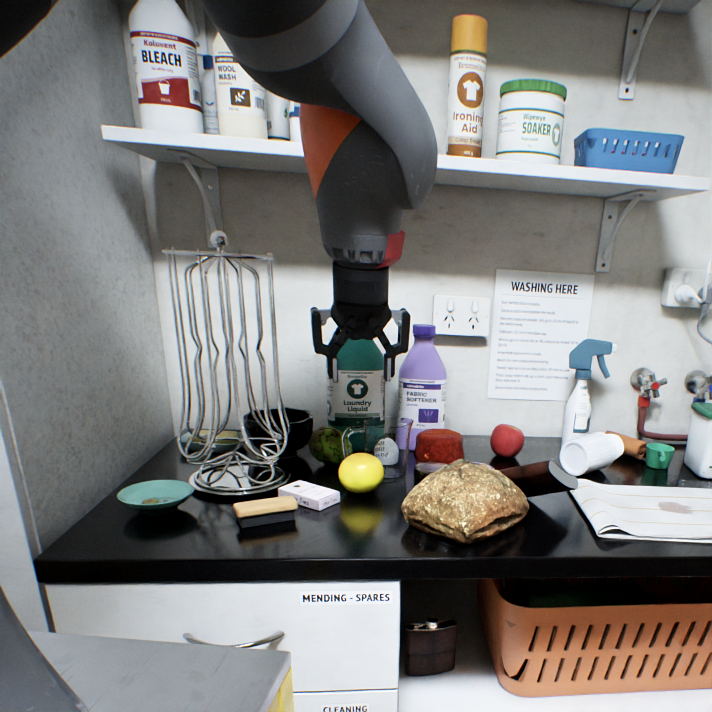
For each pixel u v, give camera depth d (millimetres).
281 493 946
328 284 1214
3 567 770
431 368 1167
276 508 858
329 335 1252
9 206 716
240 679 528
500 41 1094
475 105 1017
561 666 1034
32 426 766
